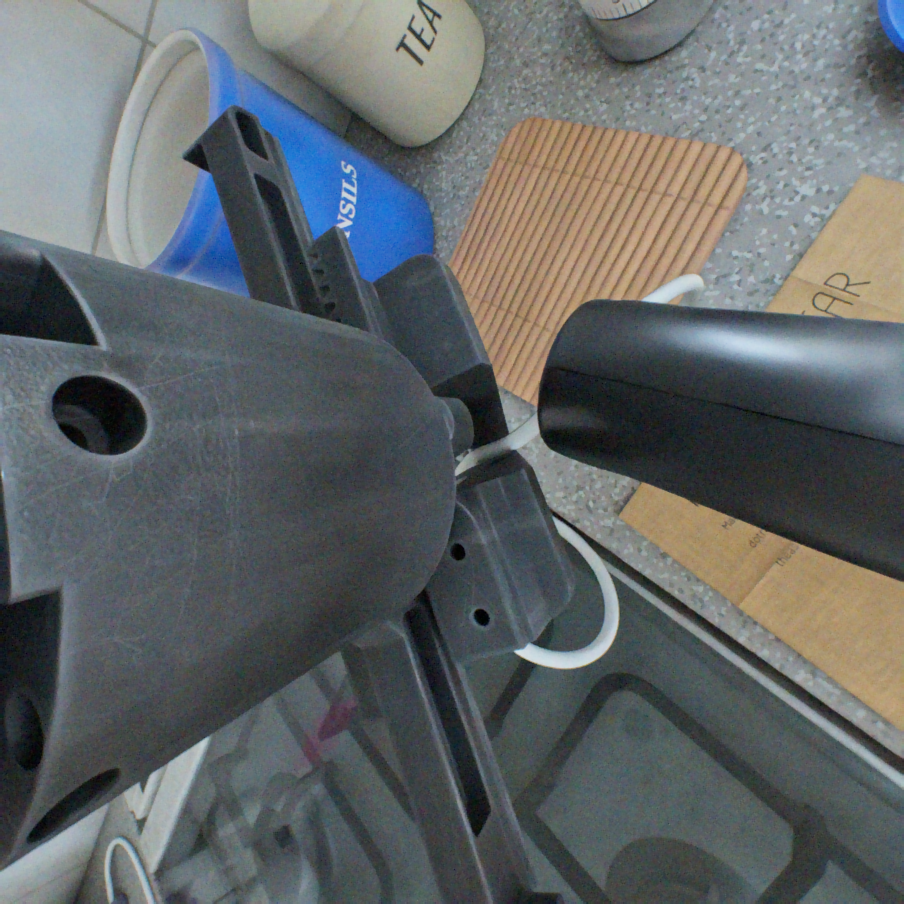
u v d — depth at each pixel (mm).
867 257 198
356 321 99
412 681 86
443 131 341
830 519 79
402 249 318
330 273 101
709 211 233
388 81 297
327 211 270
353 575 57
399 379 74
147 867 542
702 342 93
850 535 78
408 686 86
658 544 239
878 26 203
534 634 86
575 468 270
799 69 218
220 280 267
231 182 105
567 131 282
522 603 87
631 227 256
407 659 87
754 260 225
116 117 306
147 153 294
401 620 88
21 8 259
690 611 252
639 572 272
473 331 105
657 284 246
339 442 55
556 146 285
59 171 300
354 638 69
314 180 260
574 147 278
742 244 228
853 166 205
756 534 215
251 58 339
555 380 117
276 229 112
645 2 225
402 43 281
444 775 83
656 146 250
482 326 309
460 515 89
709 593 227
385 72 291
